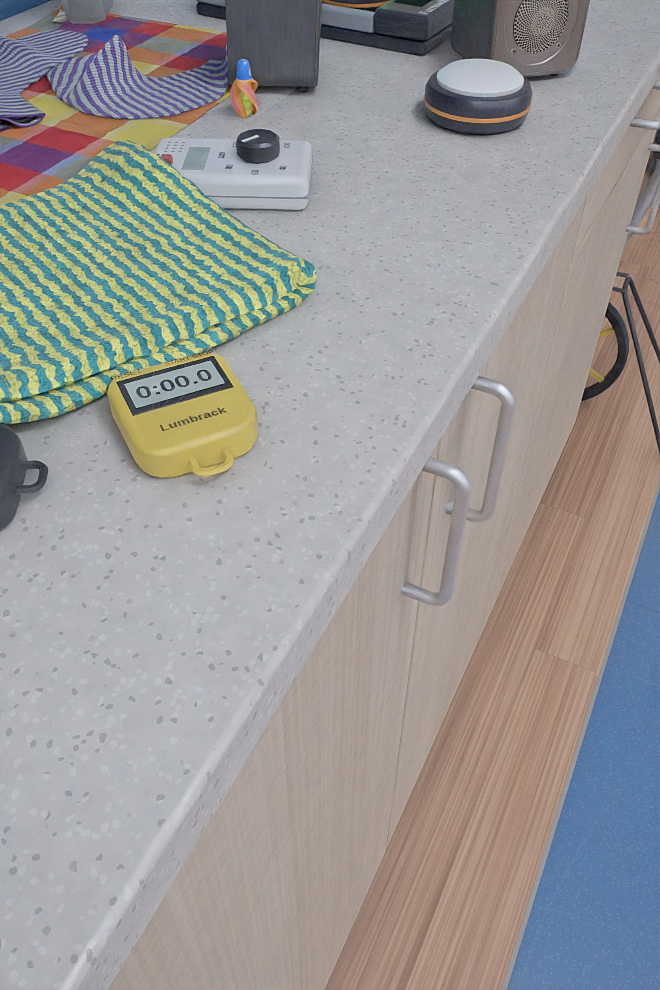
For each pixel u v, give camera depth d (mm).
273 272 472
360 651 555
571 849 1163
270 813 477
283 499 376
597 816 1196
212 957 463
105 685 309
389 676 683
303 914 676
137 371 412
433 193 588
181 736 295
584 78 746
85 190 552
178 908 382
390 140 651
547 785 1228
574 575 1507
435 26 779
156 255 495
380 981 1047
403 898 1117
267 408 421
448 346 459
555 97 714
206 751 291
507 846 1166
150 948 365
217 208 528
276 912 579
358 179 603
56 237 508
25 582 343
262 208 568
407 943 1078
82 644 322
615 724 1298
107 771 285
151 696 306
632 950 1073
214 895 428
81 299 461
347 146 643
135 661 316
